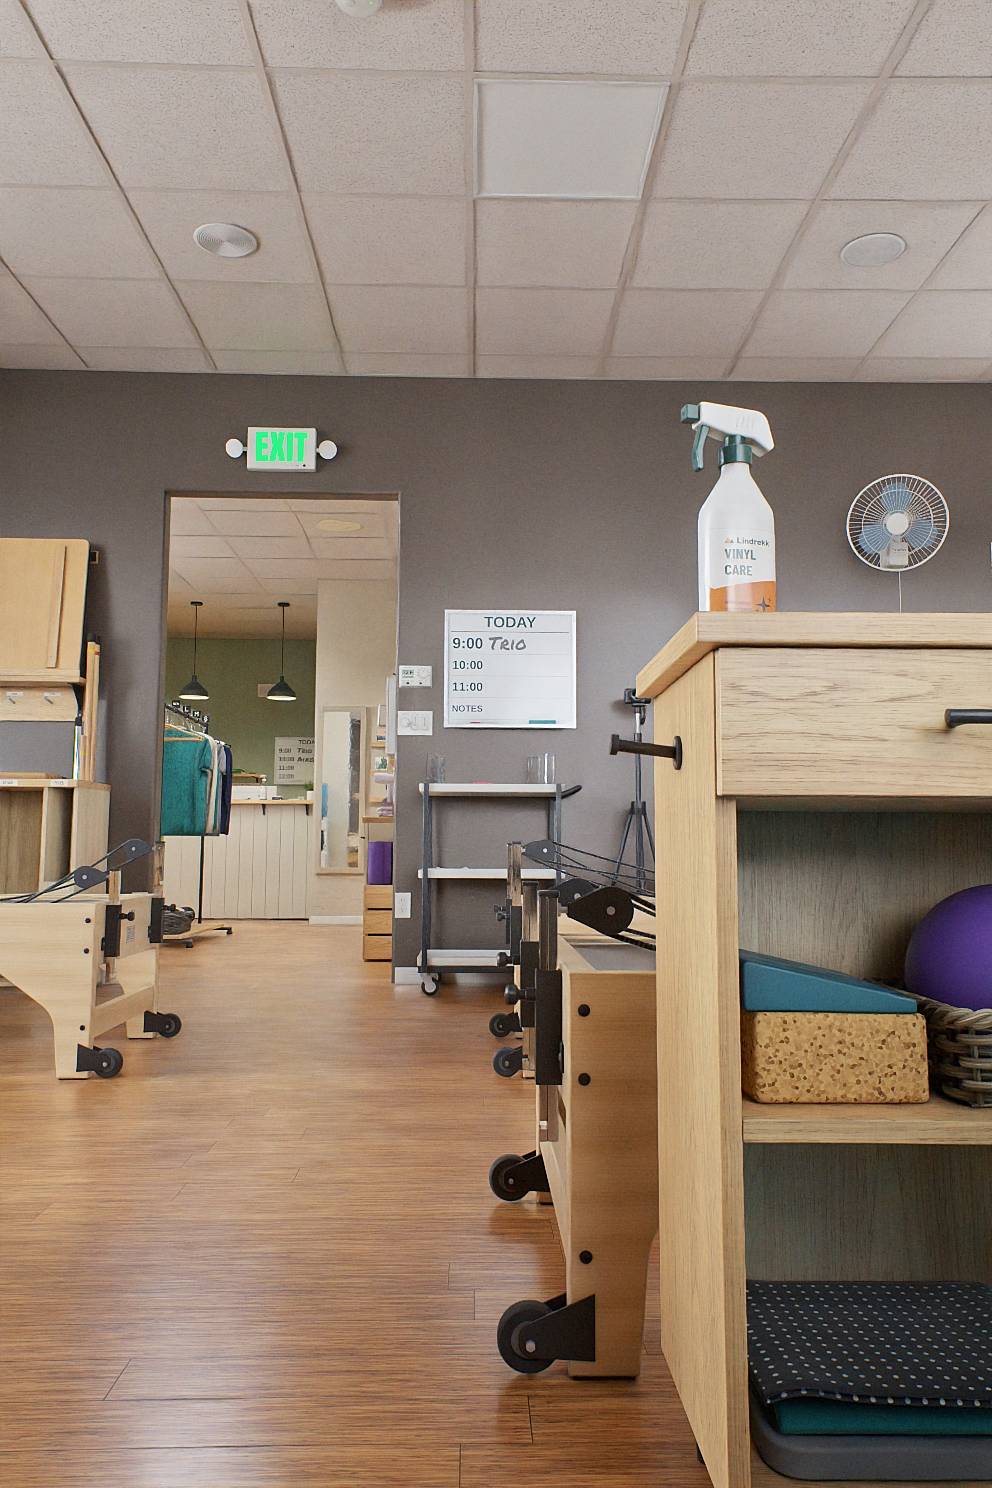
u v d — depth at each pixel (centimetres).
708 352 511.9
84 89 340.6
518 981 362.3
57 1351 136.9
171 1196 196.7
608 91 338.4
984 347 507.6
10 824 510.3
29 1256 168.4
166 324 488.2
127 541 527.1
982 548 535.9
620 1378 129.6
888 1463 90.3
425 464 534.0
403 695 522.7
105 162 374.9
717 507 113.2
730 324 485.0
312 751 1193.6
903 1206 118.6
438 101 343.6
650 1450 114.8
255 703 1198.3
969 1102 95.7
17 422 531.5
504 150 366.3
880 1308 107.5
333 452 529.0
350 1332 141.8
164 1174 209.9
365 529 793.2
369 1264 164.6
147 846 356.6
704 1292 95.8
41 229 416.1
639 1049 133.0
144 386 534.7
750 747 91.1
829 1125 90.2
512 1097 275.3
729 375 536.1
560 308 470.9
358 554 860.9
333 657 932.6
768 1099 95.4
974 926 102.8
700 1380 97.5
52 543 518.8
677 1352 108.2
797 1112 92.7
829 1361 96.3
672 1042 111.2
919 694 91.8
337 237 418.4
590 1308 129.7
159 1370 131.8
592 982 133.6
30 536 526.3
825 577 532.8
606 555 531.6
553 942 143.2
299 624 1129.3
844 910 121.5
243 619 1106.1
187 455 531.8
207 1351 136.6
